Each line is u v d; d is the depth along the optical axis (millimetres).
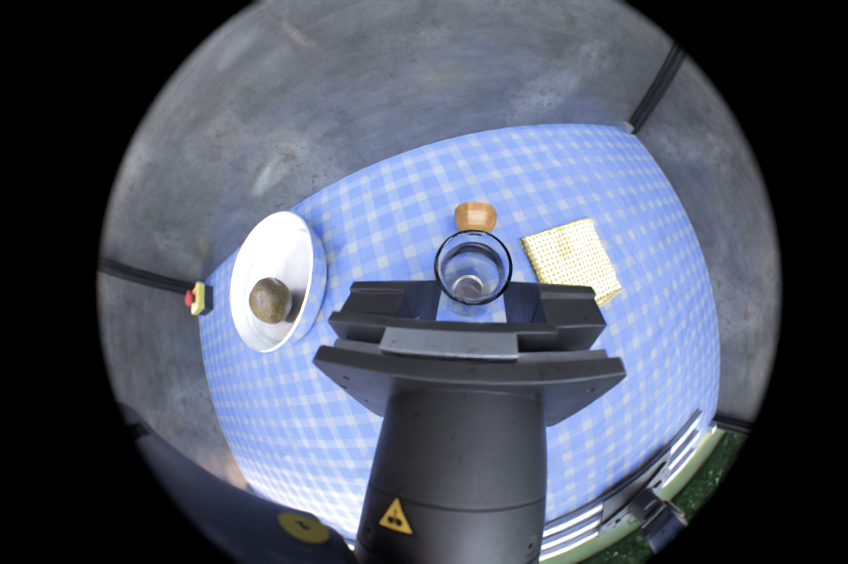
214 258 310
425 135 294
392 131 265
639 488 131
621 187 265
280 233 318
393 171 313
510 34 115
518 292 108
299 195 312
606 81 166
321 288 269
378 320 66
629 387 210
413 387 55
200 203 174
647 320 223
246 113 116
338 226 305
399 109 228
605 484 174
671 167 224
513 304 121
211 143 111
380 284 82
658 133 206
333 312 70
